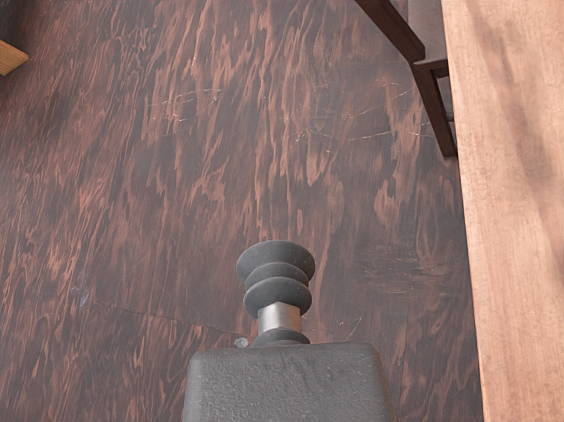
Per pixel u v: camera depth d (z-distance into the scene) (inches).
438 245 43.90
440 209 44.71
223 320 54.76
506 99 14.08
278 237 53.78
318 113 55.49
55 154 84.65
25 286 78.53
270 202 55.73
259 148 58.92
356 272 47.56
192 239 60.84
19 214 85.85
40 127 90.37
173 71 72.56
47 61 96.40
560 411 11.32
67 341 68.81
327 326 47.65
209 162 62.97
